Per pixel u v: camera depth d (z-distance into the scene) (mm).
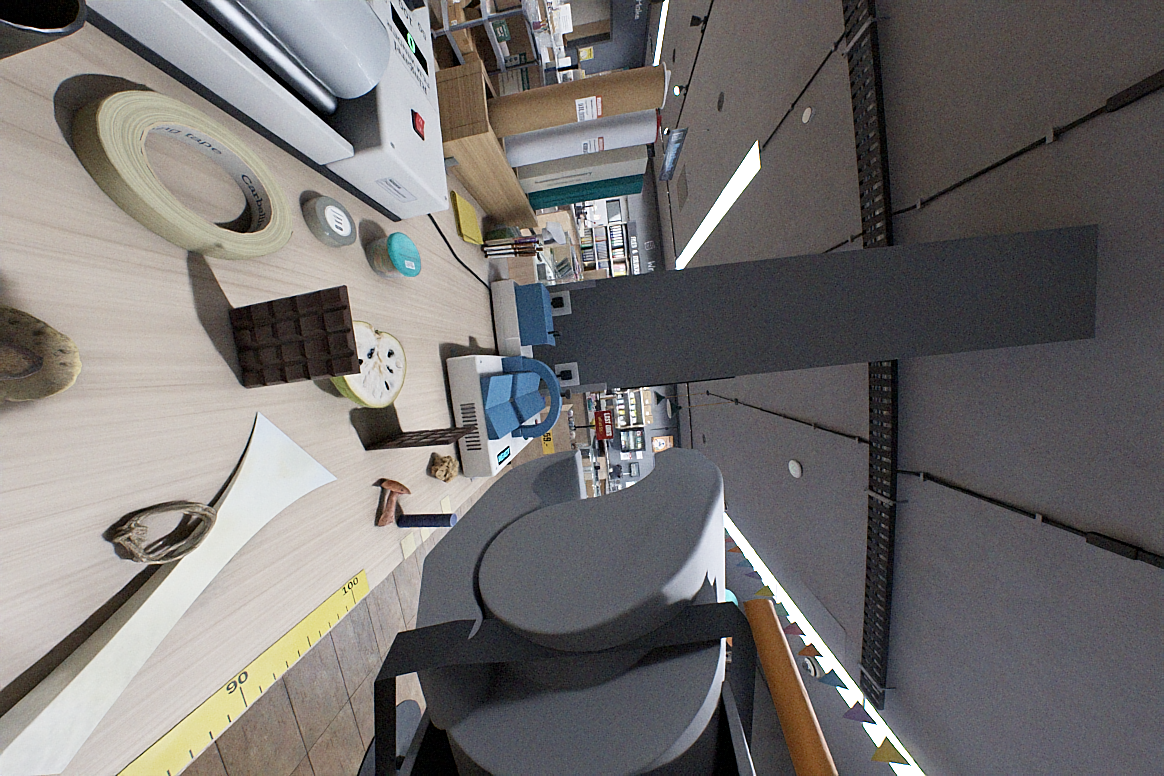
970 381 1204
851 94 1503
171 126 172
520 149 632
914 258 875
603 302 985
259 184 223
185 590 163
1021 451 1048
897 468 1601
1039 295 847
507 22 2385
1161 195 694
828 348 930
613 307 984
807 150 2012
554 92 517
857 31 1405
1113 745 836
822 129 1847
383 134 279
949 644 1351
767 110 2392
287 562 234
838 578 2144
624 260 7188
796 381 2515
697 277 948
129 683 144
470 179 641
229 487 199
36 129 132
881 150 1395
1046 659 997
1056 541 962
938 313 884
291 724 827
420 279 472
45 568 125
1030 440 1019
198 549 173
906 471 1510
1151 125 693
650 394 7341
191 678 168
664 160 4175
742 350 958
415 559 1492
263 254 221
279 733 793
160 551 163
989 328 872
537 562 59
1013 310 859
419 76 346
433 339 497
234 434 209
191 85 191
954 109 1128
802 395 2448
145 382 165
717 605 55
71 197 142
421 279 475
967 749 1274
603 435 3231
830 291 912
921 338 897
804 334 933
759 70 2409
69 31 100
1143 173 717
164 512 162
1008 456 1090
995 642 1158
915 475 1478
